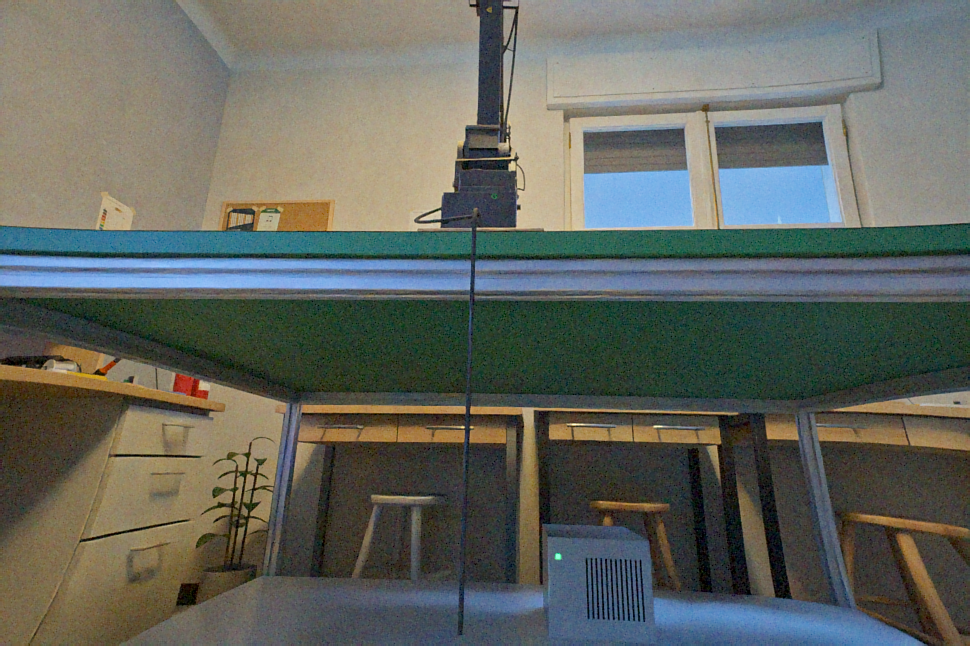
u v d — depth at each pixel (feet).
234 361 4.040
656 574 6.431
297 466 7.655
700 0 8.480
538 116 9.035
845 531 6.183
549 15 8.767
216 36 9.347
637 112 9.089
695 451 7.058
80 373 4.304
